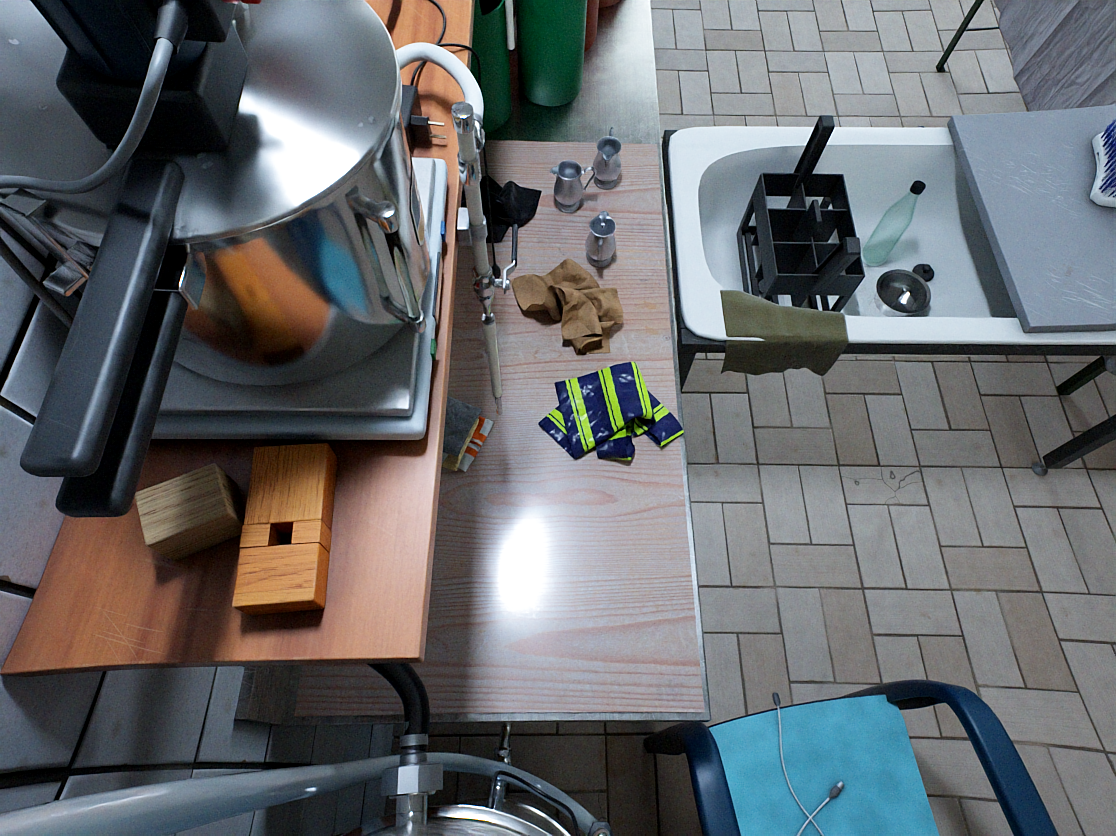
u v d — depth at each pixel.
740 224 1.949
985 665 2.026
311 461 0.653
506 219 1.610
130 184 0.468
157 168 0.475
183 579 0.639
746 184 1.907
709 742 1.345
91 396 0.402
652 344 1.511
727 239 1.981
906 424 2.350
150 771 0.826
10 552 0.609
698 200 1.797
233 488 0.658
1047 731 1.963
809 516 2.198
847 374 2.426
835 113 2.974
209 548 0.652
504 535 1.315
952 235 2.013
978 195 1.740
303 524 0.627
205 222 0.475
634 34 1.944
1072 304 1.596
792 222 1.795
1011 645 2.055
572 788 1.852
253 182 0.489
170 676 0.854
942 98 3.028
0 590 0.605
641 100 1.836
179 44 0.413
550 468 1.376
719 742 1.533
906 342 1.581
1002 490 2.260
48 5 0.428
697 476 2.242
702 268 1.645
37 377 0.630
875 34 3.193
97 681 0.723
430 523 0.668
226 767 1.016
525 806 1.408
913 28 3.214
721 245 1.973
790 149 1.833
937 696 1.436
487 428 1.400
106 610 0.626
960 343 1.588
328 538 0.650
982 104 3.017
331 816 1.516
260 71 0.532
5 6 0.546
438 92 0.919
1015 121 1.839
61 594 0.631
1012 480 2.276
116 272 0.438
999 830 1.860
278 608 0.613
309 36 0.552
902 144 1.836
